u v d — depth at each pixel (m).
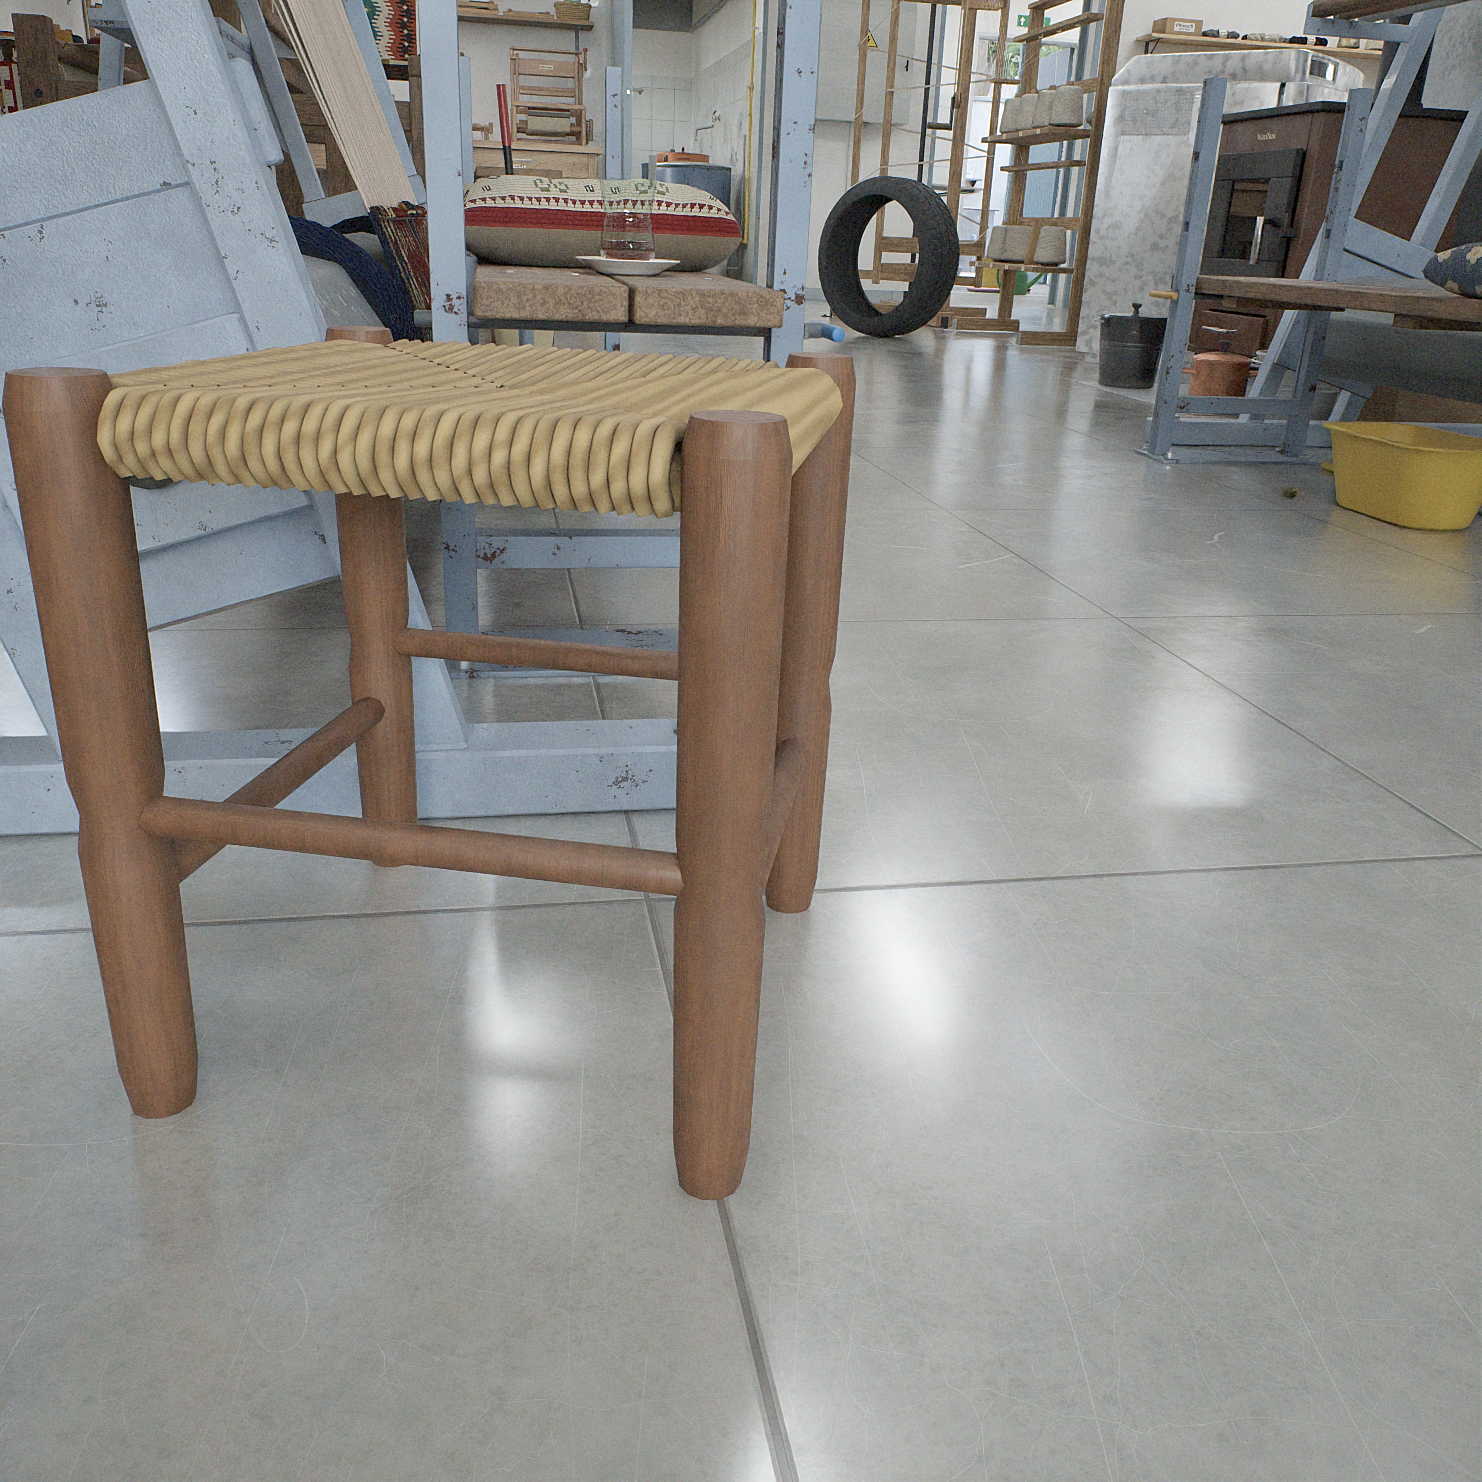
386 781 0.813
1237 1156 0.606
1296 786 1.030
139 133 0.765
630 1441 0.451
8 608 0.810
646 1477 0.438
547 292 1.058
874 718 1.134
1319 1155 0.609
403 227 1.667
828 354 0.701
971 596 1.535
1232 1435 0.463
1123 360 3.795
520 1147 0.591
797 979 0.733
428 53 1.041
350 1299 0.504
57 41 3.716
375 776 0.811
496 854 0.526
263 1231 0.536
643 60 11.338
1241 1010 0.723
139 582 0.525
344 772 0.879
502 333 4.088
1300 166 3.650
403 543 0.772
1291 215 3.329
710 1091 0.539
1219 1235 0.557
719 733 0.479
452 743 0.896
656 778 0.924
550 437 0.461
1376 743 1.129
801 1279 0.524
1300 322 2.733
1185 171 4.243
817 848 0.795
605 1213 0.554
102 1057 0.639
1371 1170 0.601
